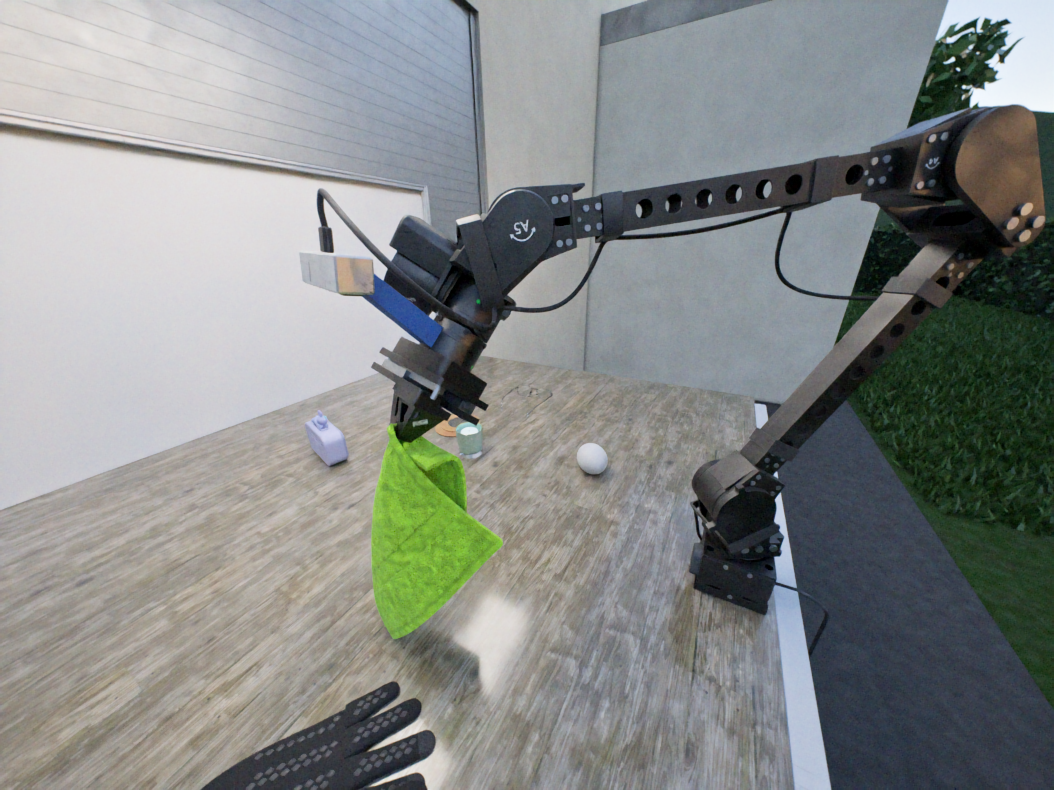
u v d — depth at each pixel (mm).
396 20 1283
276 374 1078
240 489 737
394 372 336
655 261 3030
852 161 313
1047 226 6293
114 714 382
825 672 1126
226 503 697
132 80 779
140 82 790
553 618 474
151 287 812
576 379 1312
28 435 699
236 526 638
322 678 412
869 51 2092
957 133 295
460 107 1624
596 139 2917
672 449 859
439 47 1466
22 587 528
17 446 690
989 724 1001
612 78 2722
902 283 376
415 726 369
